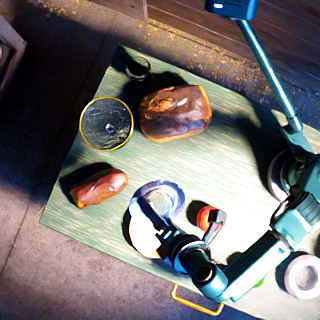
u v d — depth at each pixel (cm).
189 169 125.0
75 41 183.5
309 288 119.6
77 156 125.5
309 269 123.0
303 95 181.4
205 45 183.0
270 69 102.7
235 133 125.4
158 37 183.3
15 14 184.6
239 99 126.0
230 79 182.0
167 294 177.2
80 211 124.6
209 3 82.5
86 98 182.1
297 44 147.5
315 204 82.0
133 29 183.6
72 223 124.4
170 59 182.6
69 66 182.9
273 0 126.0
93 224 124.3
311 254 123.3
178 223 124.1
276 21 138.5
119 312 176.9
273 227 80.6
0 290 177.8
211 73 182.2
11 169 180.7
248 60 182.4
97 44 183.4
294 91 181.5
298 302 122.5
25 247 178.8
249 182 124.6
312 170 93.2
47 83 182.6
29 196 180.0
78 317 176.9
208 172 124.9
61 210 124.6
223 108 125.9
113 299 177.3
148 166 125.1
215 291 77.1
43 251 178.6
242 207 124.2
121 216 124.4
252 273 79.5
